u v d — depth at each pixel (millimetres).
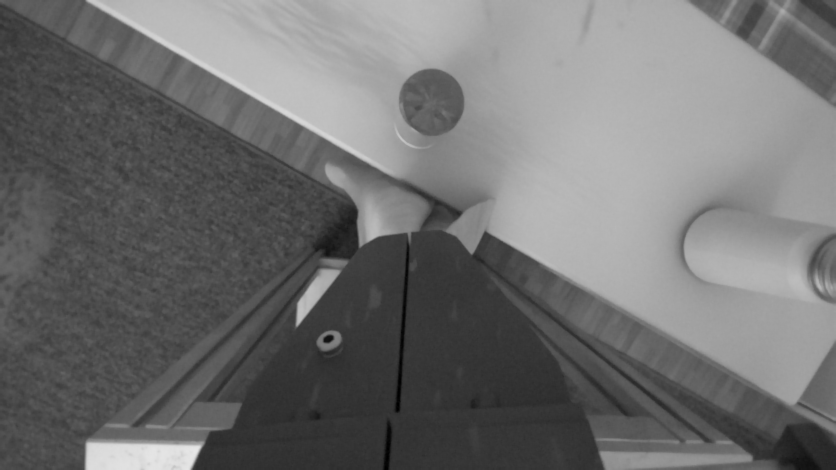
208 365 365
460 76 300
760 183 330
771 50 319
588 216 319
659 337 1156
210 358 395
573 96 309
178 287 1015
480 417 76
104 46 954
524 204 313
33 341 994
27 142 953
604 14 306
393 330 106
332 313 114
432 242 136
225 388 379
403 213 242
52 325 995
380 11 290
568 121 310
